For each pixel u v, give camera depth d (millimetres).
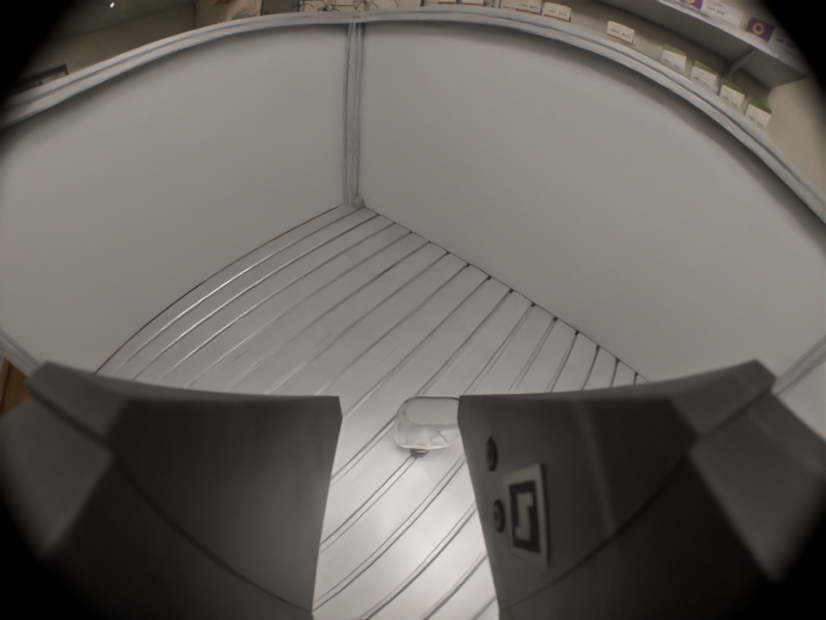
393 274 653
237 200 555
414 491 368
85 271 287
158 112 282
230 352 481
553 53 314
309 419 64
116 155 253
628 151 340
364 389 469
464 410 93
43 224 159
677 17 211
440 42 411
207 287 573
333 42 467
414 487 372
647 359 500
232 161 489
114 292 374
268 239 690
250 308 549
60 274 226
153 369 417
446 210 659
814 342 143
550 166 450
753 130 132
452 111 501
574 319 589
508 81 397
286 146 576
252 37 324
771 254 200
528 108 409
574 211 468
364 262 671
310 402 66
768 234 194
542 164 458
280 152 573
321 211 786
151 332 469
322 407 77
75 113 130
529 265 597
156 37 1334
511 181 518
